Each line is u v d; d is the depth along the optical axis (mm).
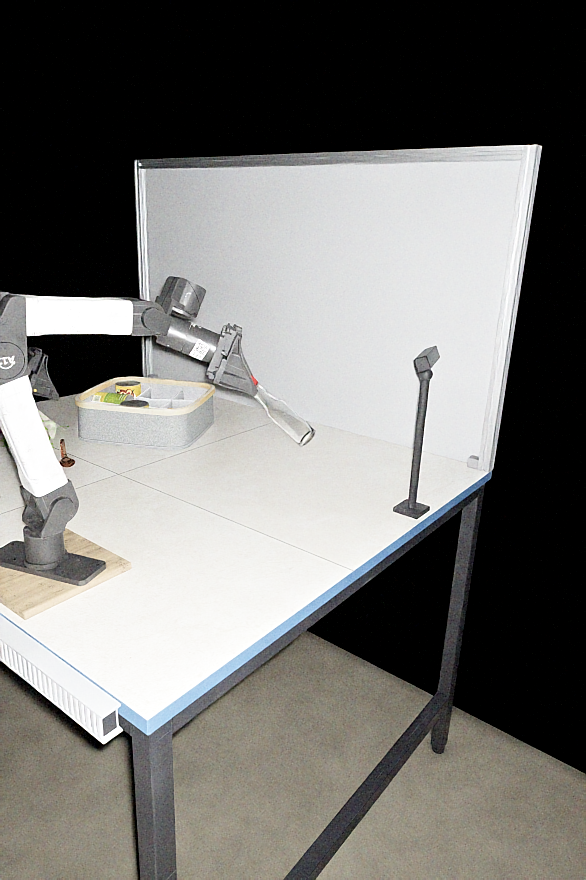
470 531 1663
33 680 886
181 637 933
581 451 1653
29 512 1074
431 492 1480
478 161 1465
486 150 1429
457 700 2090
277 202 1850
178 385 1943
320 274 1818
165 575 1093
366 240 1702
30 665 886
